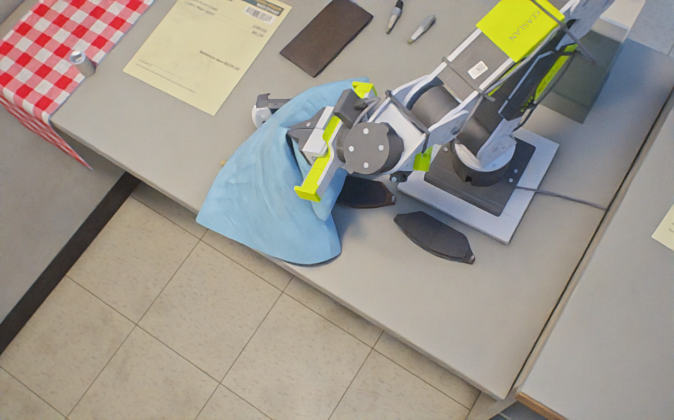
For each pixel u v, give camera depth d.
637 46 1.225
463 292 1.072
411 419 1.763
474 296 1.068
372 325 1.867
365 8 1.304
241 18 1.315
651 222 0.969
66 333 1.923
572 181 1.132
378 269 1.097
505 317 1.051
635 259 0.950
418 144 0.781
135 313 1.931
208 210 1.120
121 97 1.265
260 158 1.003
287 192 0.992
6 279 1.774
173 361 1.869
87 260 2.006
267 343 1.869
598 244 0.965
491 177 1.078
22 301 1.875
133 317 1.926
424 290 1.078
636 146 1.148
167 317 1.919
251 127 1.219
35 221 1.759
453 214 1.111
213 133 1.220
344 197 1.143
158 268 1.979
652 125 1.162
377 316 1.067
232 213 1.101
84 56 1.249
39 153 1.645
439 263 1.093
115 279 1.976
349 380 1.813
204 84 1.261
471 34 0.804
